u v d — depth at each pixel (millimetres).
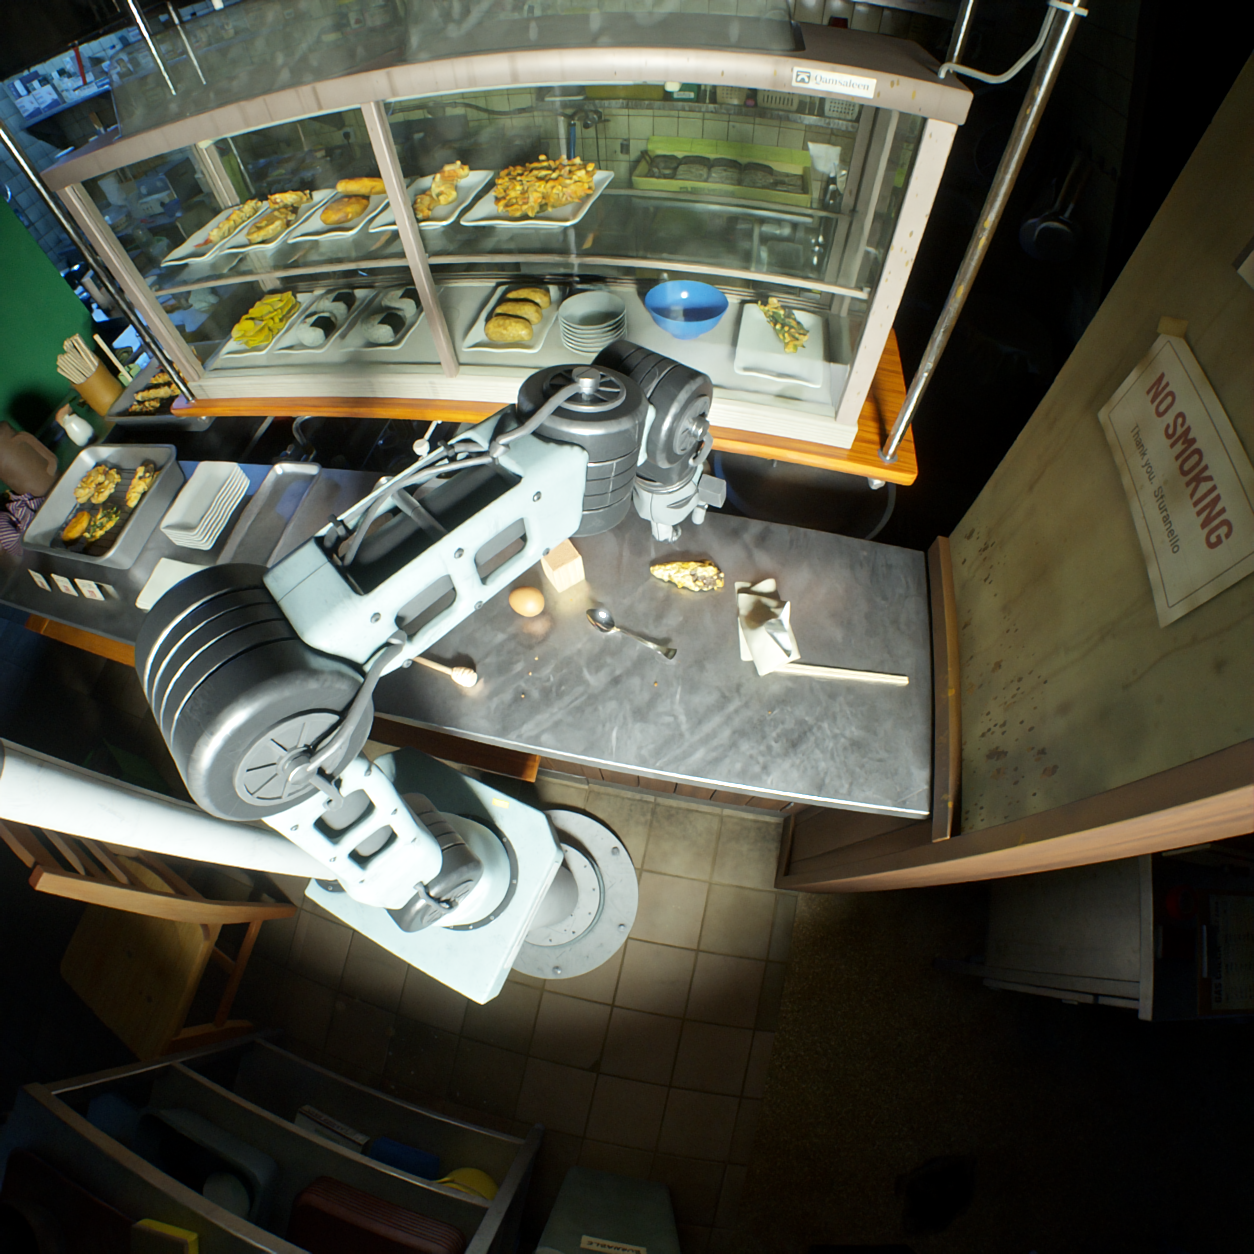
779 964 1416
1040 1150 1088
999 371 1863
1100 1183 1010
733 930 1466
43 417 1230
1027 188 1581
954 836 611
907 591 832
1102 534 428
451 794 768
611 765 736
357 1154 833
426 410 785
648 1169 1167
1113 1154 1044
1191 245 292
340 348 732
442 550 255
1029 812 481
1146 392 362
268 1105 1096
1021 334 1885
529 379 300
